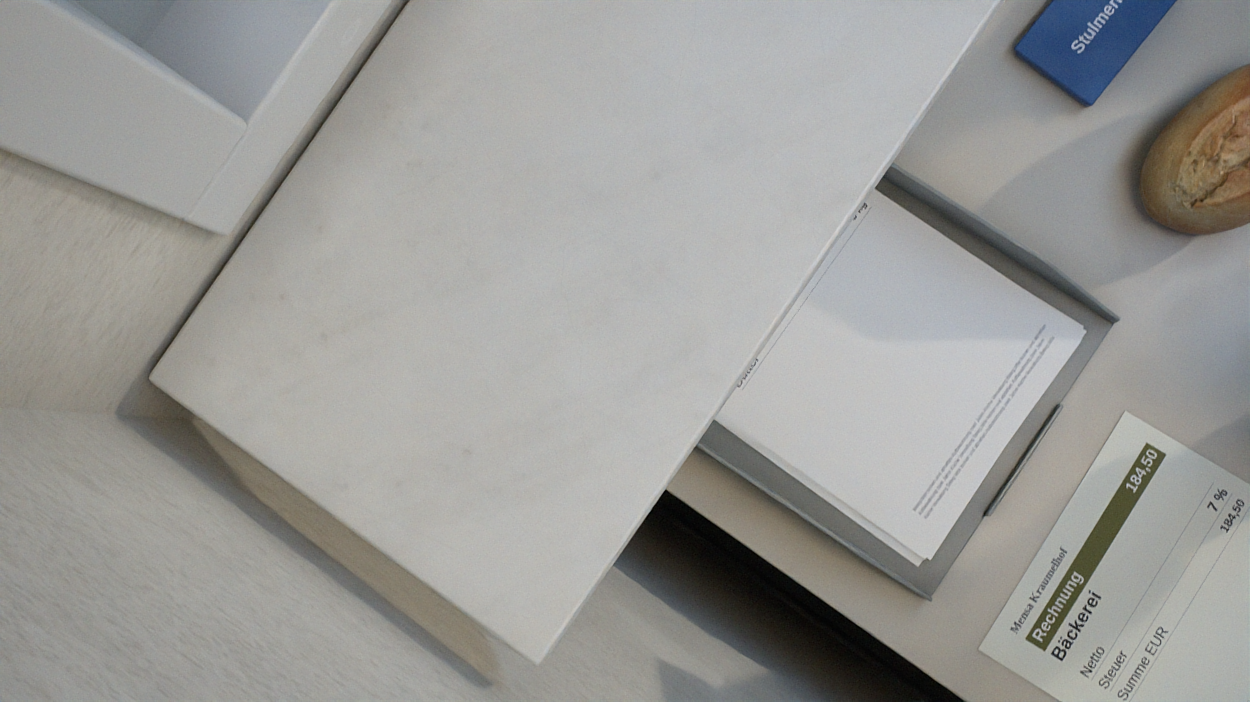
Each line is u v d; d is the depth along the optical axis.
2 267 0.482
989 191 1.162
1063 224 1.154
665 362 0.598
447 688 0.570
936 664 1.139
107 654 0.398
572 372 0.602
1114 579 1.128
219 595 0.500
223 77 0.564
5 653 0.360
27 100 0.428
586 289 0.604
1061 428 1.142
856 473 1.150
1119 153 1.153
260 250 0.622
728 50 0.605
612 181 0.607
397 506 0.606
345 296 0.616
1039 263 1.108
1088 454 1.138
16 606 0.389
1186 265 1.141
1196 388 1.133
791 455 1.156
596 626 0.882
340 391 0.613
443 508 0.604
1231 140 1.067
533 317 0.606
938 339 1.150
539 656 0.595
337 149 0.621
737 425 1.163
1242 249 1.137
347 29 0.582
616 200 0.606
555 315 0.605
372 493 0.608
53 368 0.554
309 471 0.612
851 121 0.597
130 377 0.618
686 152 0.604
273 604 0.528
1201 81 1.150
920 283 1.155
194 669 0.427
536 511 0.600
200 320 0.622
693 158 0.603
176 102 0.502
